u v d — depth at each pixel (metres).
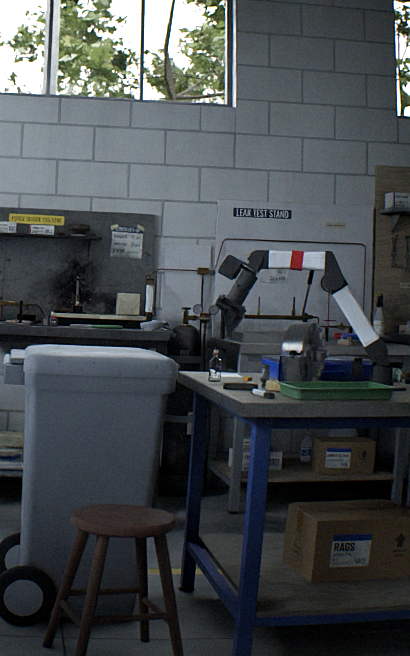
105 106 5.383
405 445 4.465
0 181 5.339
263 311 5.196
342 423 2.430
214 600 3.072
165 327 4.622
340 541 2.626
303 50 5.408
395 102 5.362
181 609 2.978
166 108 5.377
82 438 2.876
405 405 2.376
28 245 5.269
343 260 5.224
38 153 5.353
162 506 4.607
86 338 4.568
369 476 4.467
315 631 2.713
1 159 5.354
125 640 2.677
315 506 2.829
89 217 5.283
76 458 2.871
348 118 5.355
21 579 2.799
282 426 2.432
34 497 2.864
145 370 2.874
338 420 2.431
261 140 5.347
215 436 5.073
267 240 5.232
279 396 2.544
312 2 5.443
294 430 5.140
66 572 2.602
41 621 2.840
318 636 2.665
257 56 5.408
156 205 5.309
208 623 2.830
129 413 2.880
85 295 5.230
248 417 2.535
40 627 2.782
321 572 2.615
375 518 2.643
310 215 5.258
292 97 5.374
